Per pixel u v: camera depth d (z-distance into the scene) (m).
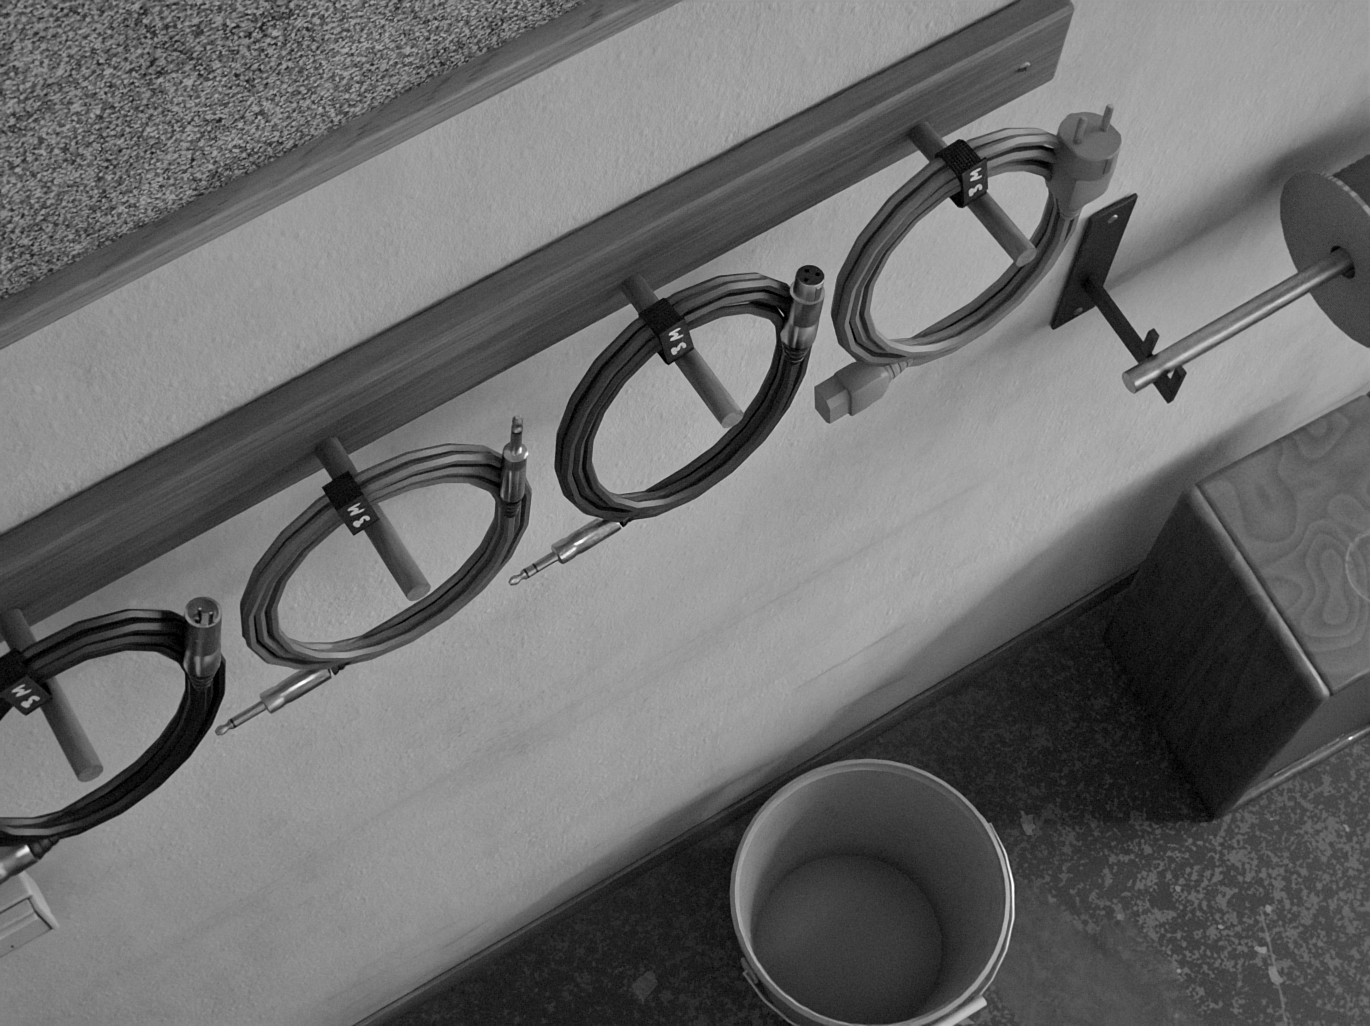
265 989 2.369
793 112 1.385
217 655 1.328
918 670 2.751
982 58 1.404
